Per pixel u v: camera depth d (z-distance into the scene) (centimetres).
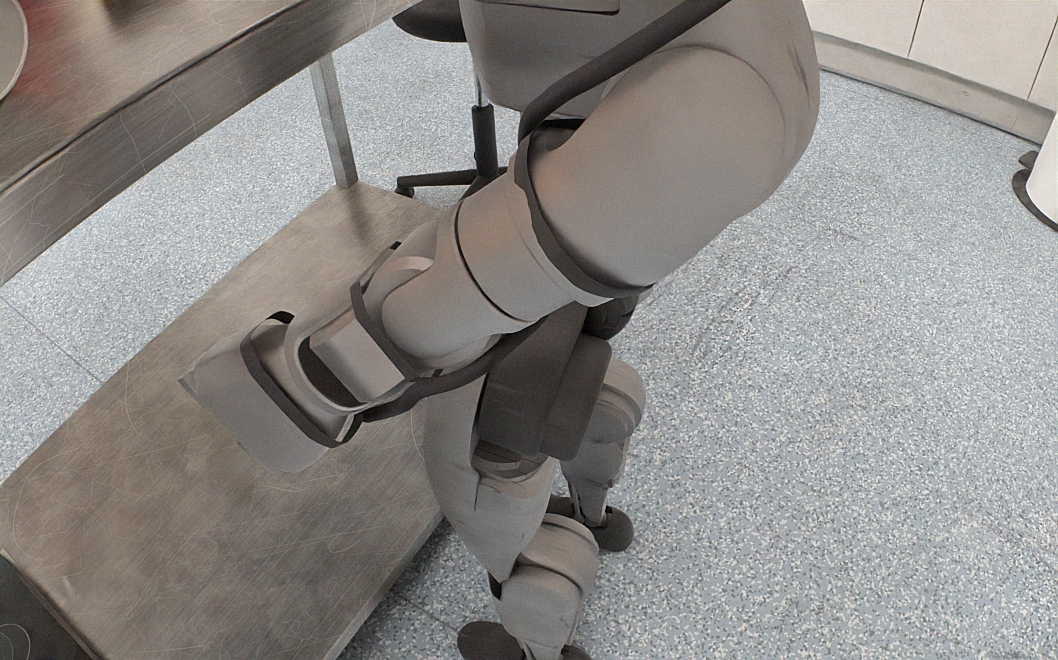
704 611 102.4
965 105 200.4
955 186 175.4
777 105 20.8
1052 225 163.2
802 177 177.1
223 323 118.3
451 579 107.3
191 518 92.5
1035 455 117.2
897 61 204.5
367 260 128.1
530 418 44.9
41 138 29.5
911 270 152.6
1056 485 112.4
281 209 173.0
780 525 111.6
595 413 81.7
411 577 107.6
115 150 32.0
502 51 35.1
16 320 149.3
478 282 27.2
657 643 99.4
